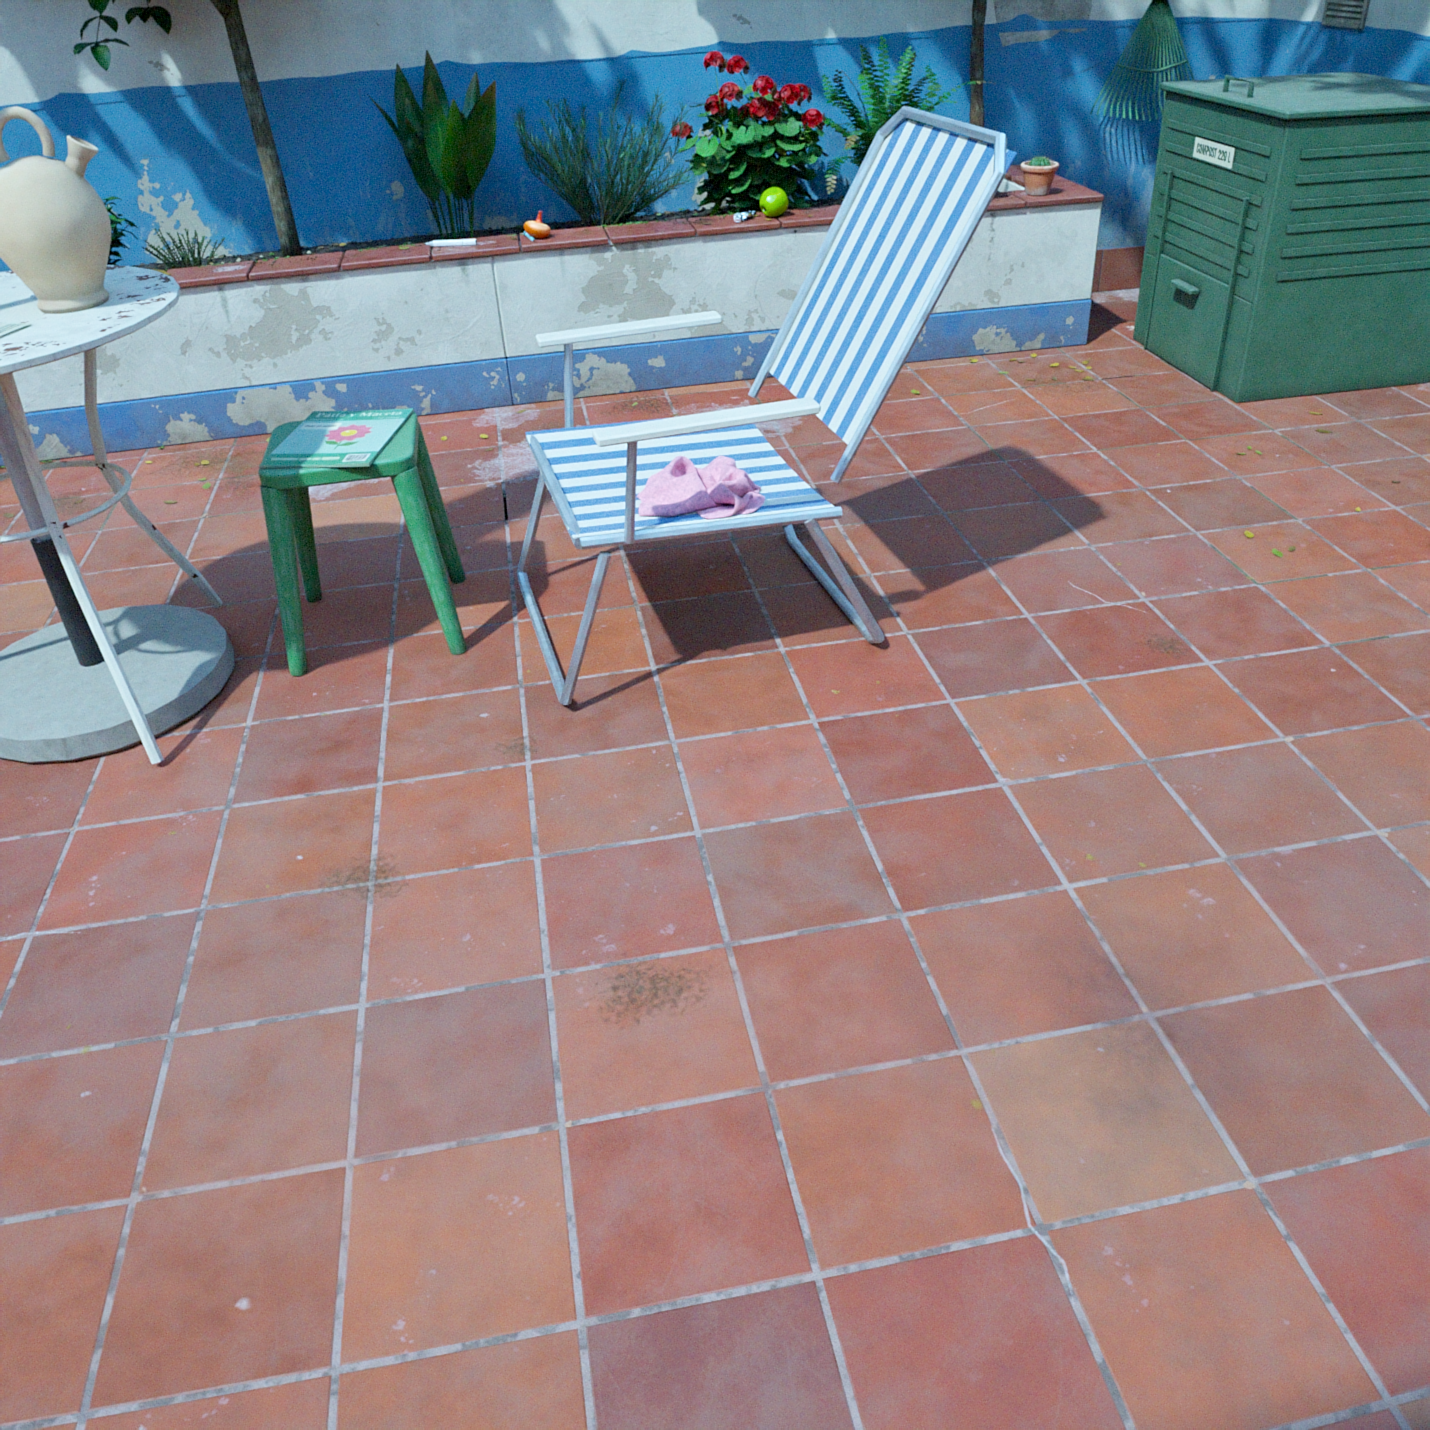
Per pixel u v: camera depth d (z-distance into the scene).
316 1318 1.230
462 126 3.242
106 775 2.058
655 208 3.804
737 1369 1.168
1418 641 2.215
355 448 2.170
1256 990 1.537
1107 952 1.608
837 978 1.592
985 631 2.317
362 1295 1.249
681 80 3.611
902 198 2.135
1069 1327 1.185
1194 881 1.711
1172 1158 1.340
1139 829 1.812
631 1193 1.338
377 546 2.765
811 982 1.588
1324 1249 1.237
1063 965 1.591
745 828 1.860
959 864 1.767
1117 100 3.875
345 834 1.894
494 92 3.219
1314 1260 1.228
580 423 3.366
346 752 2.081
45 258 1.791
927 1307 1.211
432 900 1.756
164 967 1.665
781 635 2.341
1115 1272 1.231
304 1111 1.451
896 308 2.060
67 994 1.630
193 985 1.634
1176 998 1.533
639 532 1.995
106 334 1.764
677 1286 1.243
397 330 3.338
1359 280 3.127
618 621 2.418
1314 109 2.854
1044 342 3.709
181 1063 1.521
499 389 3.479
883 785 1.933
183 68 3.349
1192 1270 1.228
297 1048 1.534
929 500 2.827
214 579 2.667
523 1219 1.317
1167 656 2.212
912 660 2.242
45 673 2.220
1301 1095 1.399
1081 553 2.569
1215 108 3.144
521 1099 1.453
